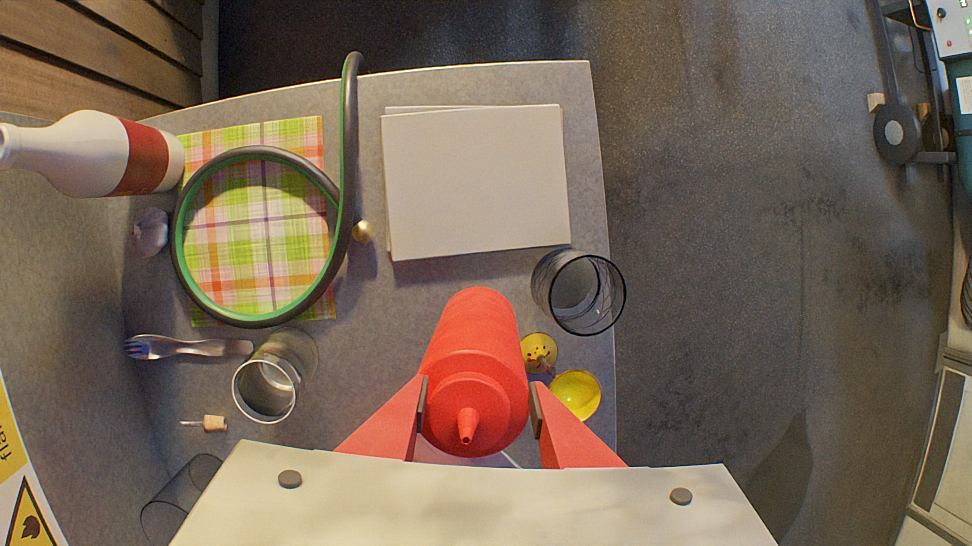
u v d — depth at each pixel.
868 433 1.768
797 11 1.445
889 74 1.421
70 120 0.302
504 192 0.548
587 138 0.567
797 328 1.600
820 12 1.460
